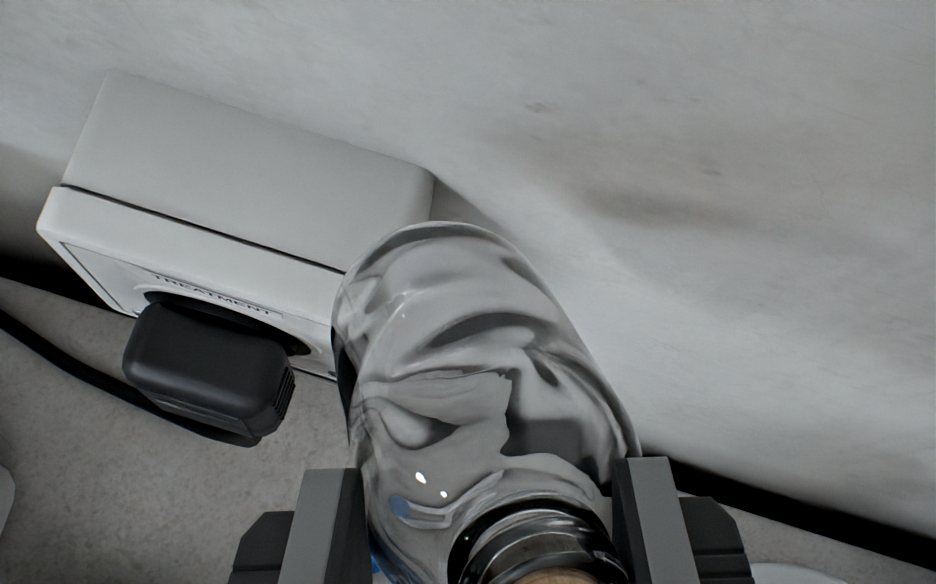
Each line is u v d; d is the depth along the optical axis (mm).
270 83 242
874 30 159
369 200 259
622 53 186
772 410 381
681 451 498
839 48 166
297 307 251
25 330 485
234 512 482
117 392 482
